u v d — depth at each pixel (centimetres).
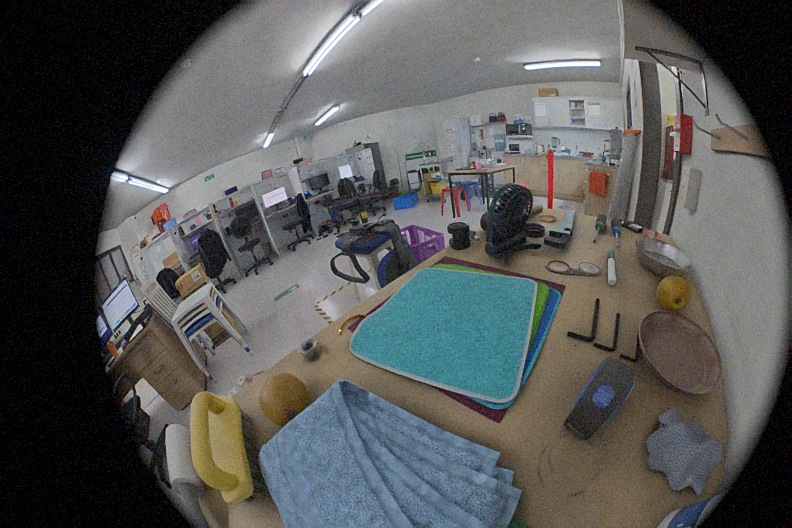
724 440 6.9
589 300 31.5
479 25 124.2
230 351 137.9
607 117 254.9
